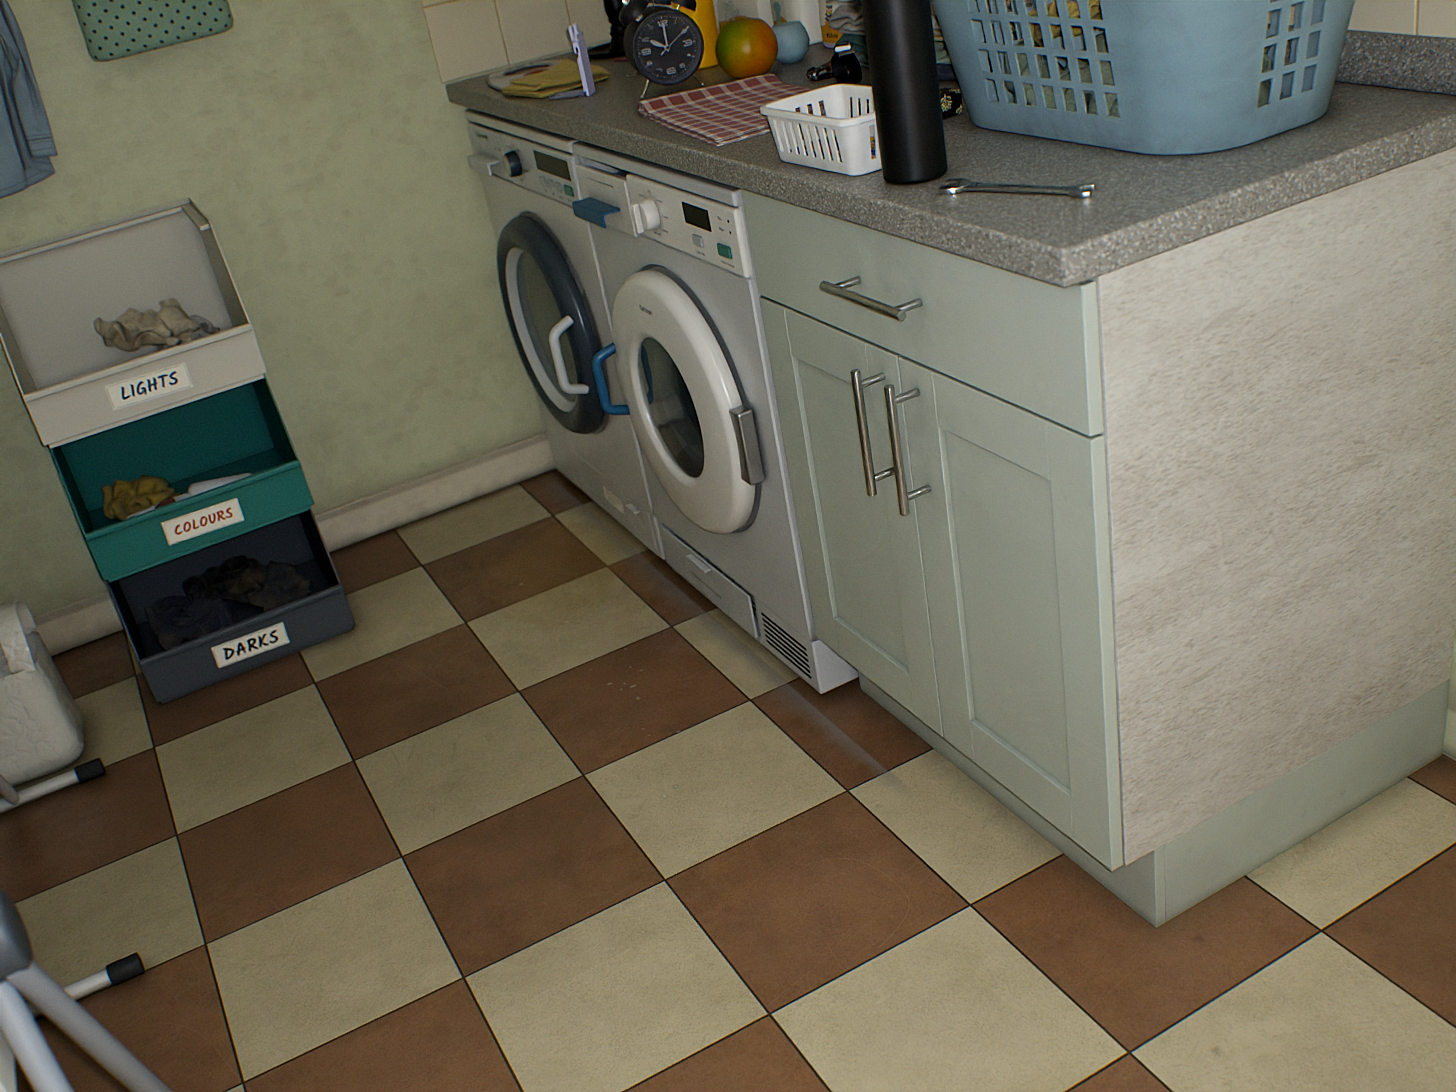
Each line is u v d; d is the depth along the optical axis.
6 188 2.486
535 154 2.526
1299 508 1.556
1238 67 1.400
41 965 2.014
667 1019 1.728
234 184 2.729
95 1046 1.202
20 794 2.383
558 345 2.573
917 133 1.511
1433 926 1.640
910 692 1.957
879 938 1.788
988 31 1.604
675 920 1.882
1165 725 1.582
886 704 2.210
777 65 2.350
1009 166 1.541
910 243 1.531
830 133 1.606
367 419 3.029
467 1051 1.736
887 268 1.594
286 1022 1.832
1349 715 1.752
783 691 2.314
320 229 2.838
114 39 2.461
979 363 1.496
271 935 1.991
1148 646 1.518
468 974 1.856
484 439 3.175
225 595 2.777
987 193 1.462
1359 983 1.588
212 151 2.687
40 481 2.755
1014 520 1.564
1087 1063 1.561
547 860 2.037
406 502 3.125
